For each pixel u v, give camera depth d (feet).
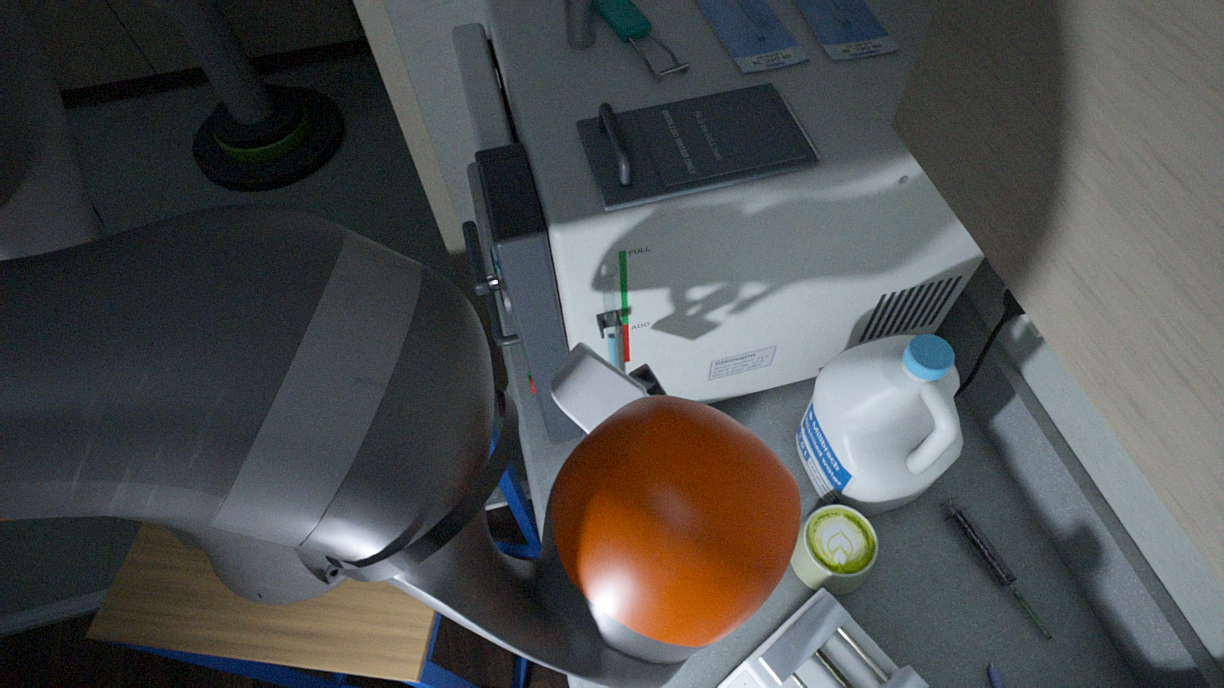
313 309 0.792
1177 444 0.843
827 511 2.543
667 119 1.975
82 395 0.688
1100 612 2.502
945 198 1.177
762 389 2.957
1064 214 0.932
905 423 2.417
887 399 2.260
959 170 1.123
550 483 2.865
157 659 5.286
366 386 0.806
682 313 2.289
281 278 0.791
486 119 2.358
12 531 5.866
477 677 5.160
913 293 2.595
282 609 2.739
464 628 5.350
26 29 0.882
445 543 0.894
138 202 7.971
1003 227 1.054
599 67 2.166
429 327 0.874
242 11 8.385
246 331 0.752
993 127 1.025
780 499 1.032
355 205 7.854
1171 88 0.747
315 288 0.804
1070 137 0.892
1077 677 2.423
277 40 8.780
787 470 1.122
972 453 2.889
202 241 0.790
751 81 2.109
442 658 5.237
